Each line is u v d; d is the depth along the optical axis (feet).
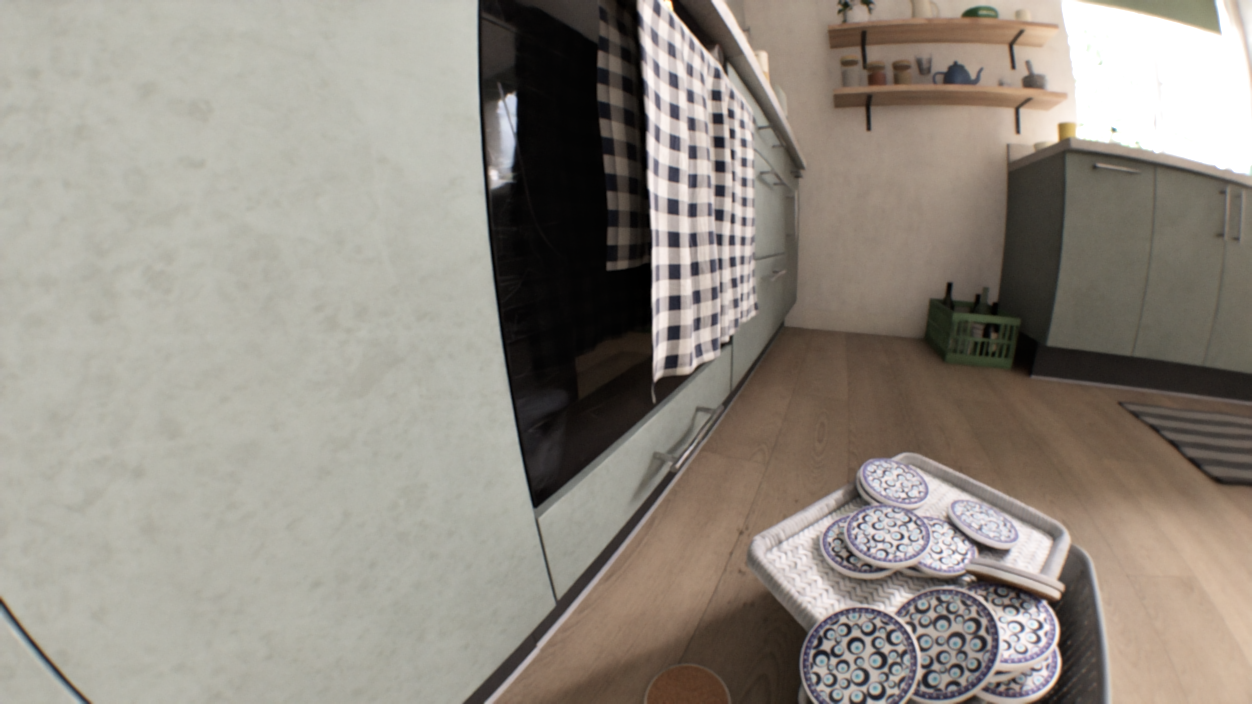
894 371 4.146
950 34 3.674
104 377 0.218
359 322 0.534
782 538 1.303
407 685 0.598
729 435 3.044
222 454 0.355
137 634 0.202
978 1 3.383
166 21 0.189
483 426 0.788
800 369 4.452
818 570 1.140
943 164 4.591
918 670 0.630
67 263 0.166
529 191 0.843
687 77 1.072
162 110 0.230
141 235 0.245
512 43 0.714
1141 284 2.312
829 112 5.261
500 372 0.819
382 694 0.542
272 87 0.347
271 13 0.306
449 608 0.712
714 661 1.244
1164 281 2.107
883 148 5.009
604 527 1.303
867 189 5.336
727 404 3.480
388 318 0.579
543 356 0.954
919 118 4.566
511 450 0.868
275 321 0.418
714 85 1.275
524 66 0.759
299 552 0.446
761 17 5.238
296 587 0.433
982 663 0.543
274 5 0.304
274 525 0.415
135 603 0.213
